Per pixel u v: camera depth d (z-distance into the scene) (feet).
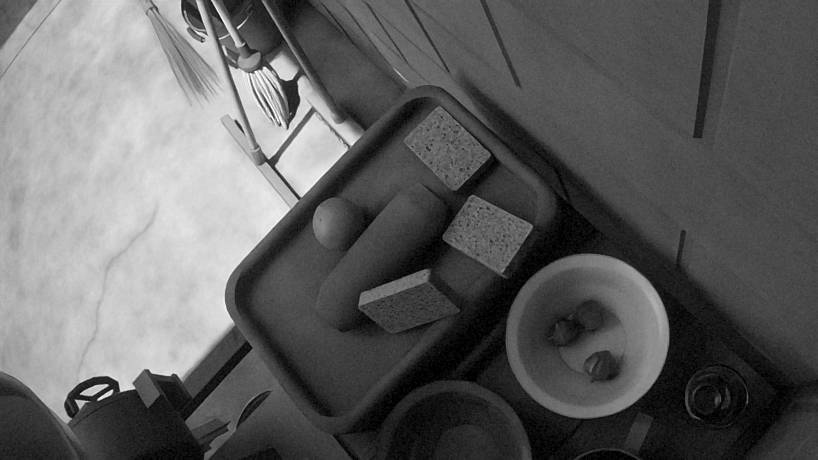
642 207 2.445
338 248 2.872
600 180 2.645
